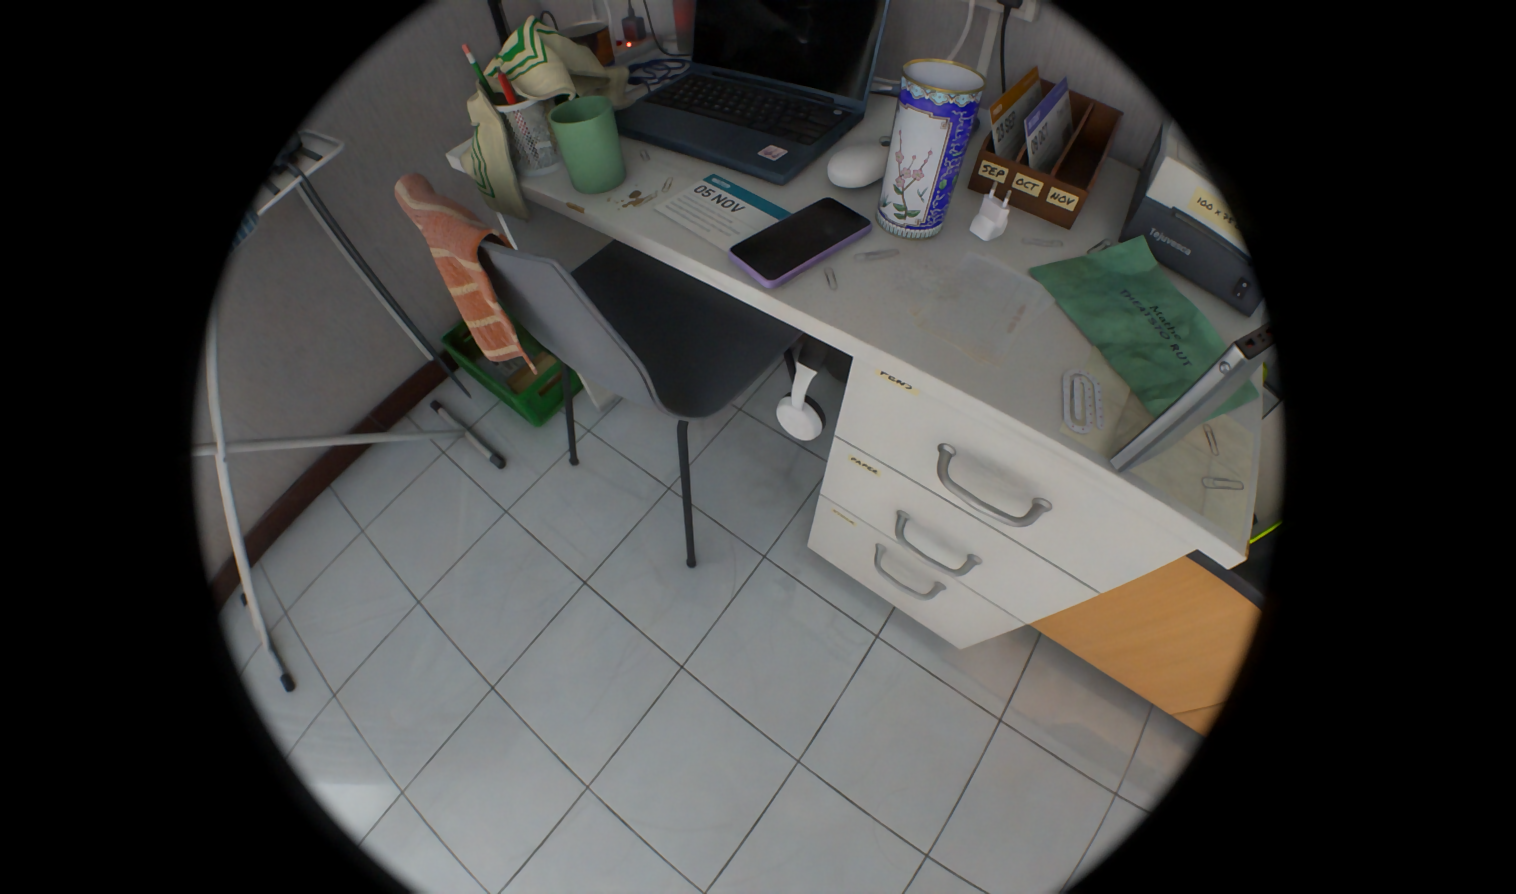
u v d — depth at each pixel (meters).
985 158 0.510
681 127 0.621
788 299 0.465
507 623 1.052
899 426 0.535
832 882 0.783
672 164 0.602
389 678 0.994
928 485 0.584
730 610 1.047
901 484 0.621
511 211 0.650
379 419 1.299
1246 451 0.356
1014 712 0.908
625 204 0.560
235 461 0.997
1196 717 0.753
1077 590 0.538
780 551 1.107
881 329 0.440
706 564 1.101
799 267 0.470
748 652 1.001
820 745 0.905
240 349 0.901
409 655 1.020
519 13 1.010
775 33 0.624
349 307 1.088
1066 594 0.558
